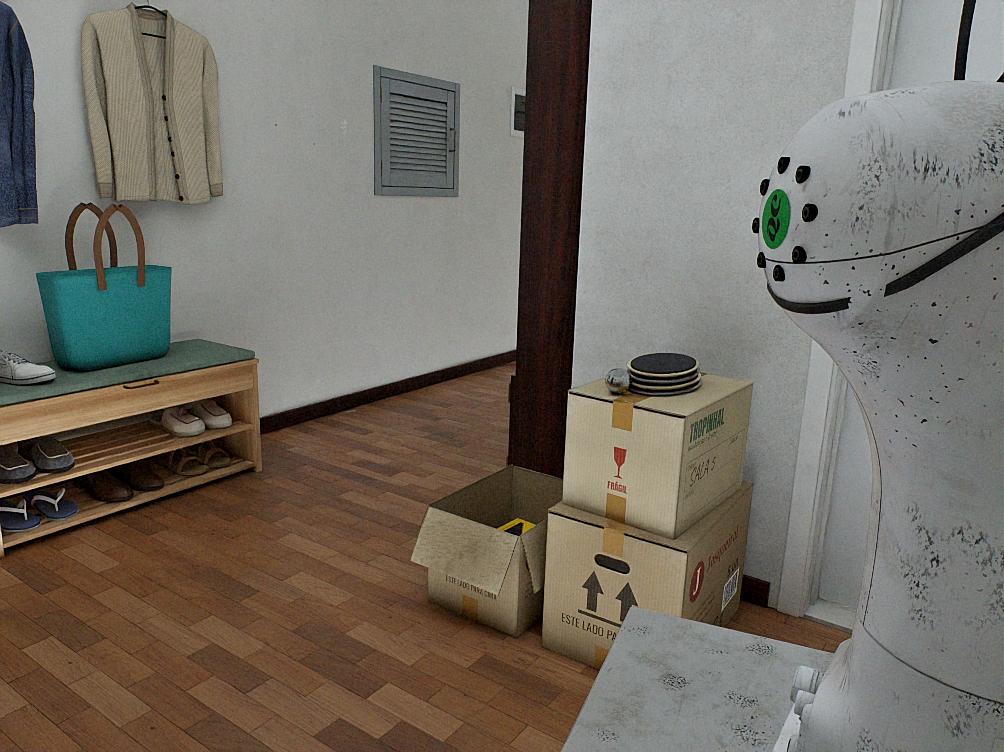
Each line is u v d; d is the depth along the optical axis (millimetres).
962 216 253
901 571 333
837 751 370
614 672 551
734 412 1710
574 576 1679
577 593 1682
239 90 2885
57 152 2389
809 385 1805
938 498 310
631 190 1993
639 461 1572
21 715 1483
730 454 1739
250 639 1760
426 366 4082
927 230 255
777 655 577
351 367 3617
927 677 327
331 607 1906
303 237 3254
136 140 2522
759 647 587
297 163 3165
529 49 2227
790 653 580
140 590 1956
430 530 1860
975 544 303
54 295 2208
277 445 3086
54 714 1489
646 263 2005
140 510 2433
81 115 2430
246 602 1916
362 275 3580
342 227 3428
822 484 1858
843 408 1868
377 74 3445
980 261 257
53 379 2214
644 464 1566
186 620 1828
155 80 2569
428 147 3812
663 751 473
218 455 2812
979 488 295
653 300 2012
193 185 2717
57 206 2415
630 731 490
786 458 1881
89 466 2295
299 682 1613
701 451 1590
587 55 2125
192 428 2585
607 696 524
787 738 475
